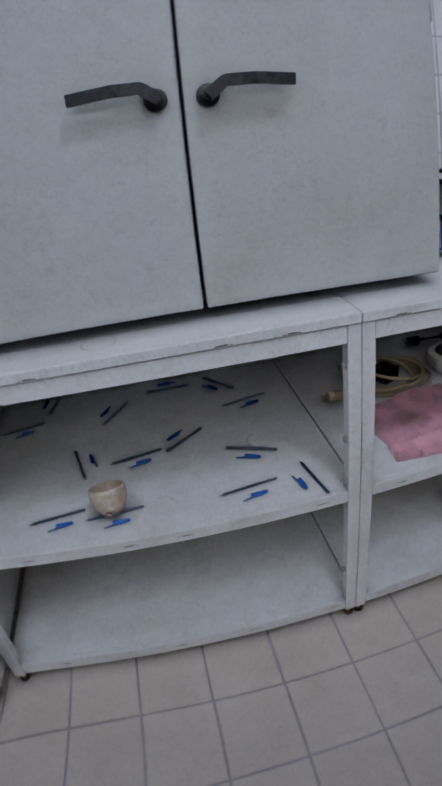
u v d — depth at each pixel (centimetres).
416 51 87.8
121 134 81.2
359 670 111.6
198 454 130.1
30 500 114.7
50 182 80.9
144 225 87.8
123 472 124.5
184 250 91.2
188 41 78.1
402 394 147.5
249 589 133.1
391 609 129.0
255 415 146.1
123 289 90.8
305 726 98.6
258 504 110.0
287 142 88.7
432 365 160.7
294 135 88.6
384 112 90.9
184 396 160.4
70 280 87.7
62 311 89.3
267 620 122.3
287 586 133.0
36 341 95.9
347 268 100.5
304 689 108.2
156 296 92.9
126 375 88.4
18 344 95.3
